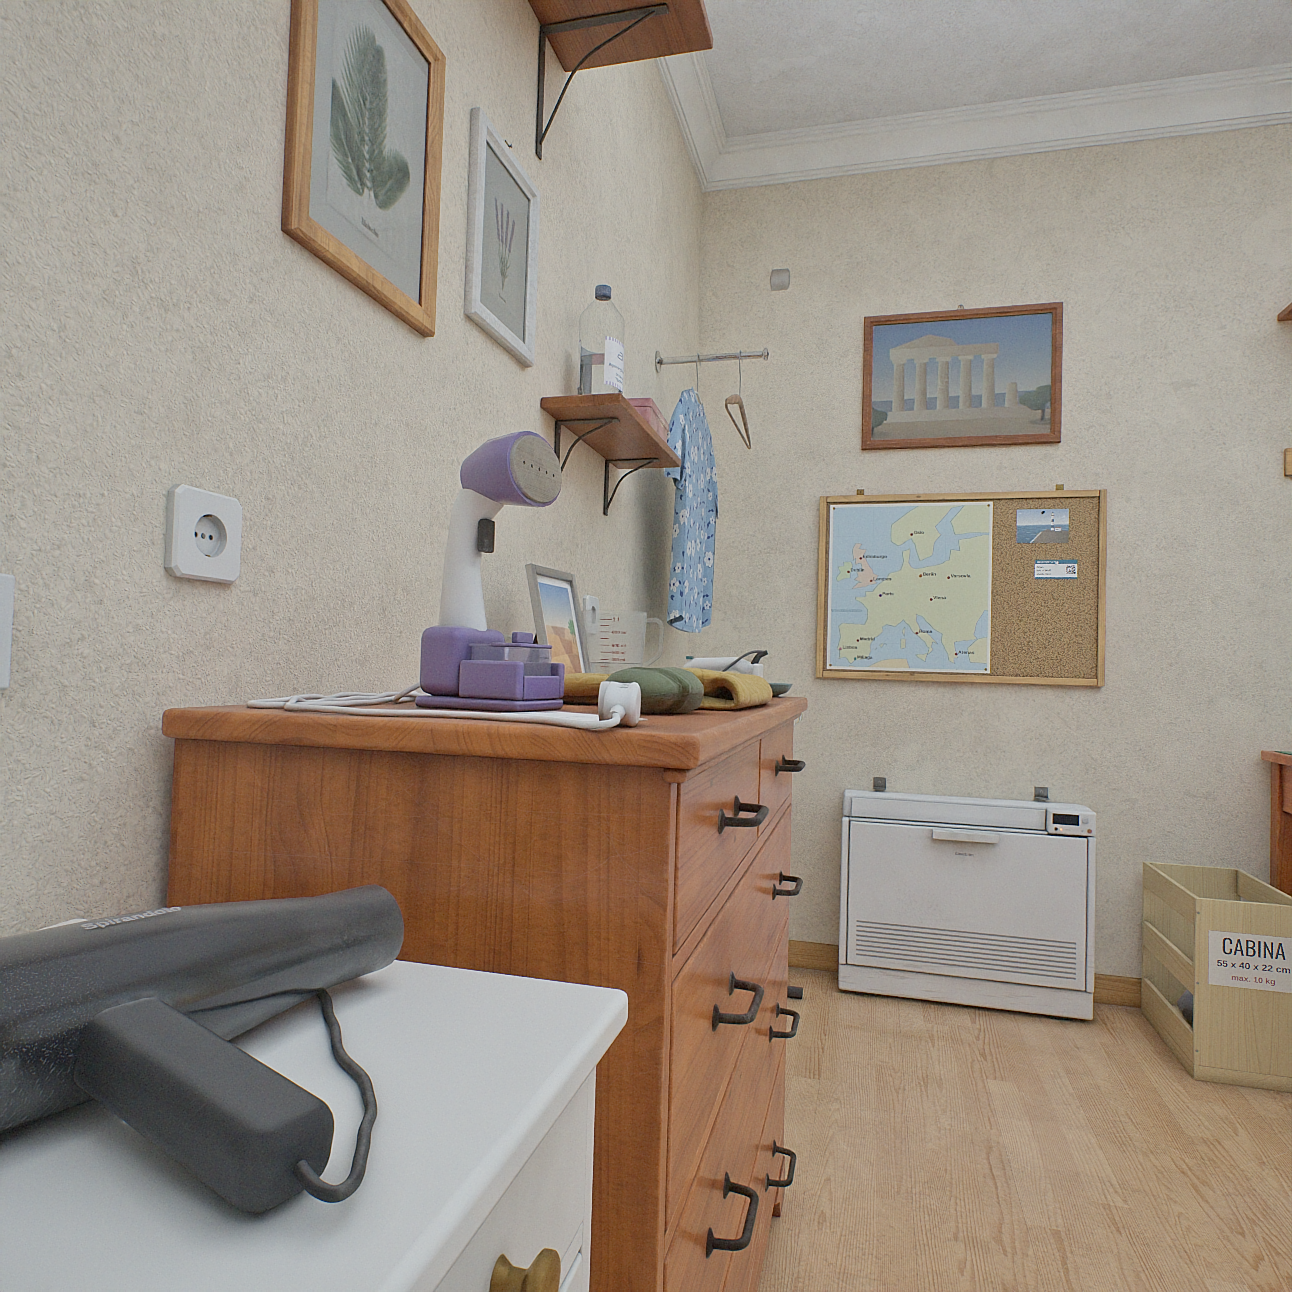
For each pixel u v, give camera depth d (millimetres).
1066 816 2420
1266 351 2516
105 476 707
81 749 691
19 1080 343
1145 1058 2193
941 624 2708
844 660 2782
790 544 2855
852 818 2584
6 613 615
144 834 752
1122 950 2556
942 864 2497
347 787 713
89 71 685
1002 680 2650
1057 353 2646
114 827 722
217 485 827
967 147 2731
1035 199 2697
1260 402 2515
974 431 2712
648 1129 636
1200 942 2089
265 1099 328
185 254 783
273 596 907
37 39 643
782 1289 1336
